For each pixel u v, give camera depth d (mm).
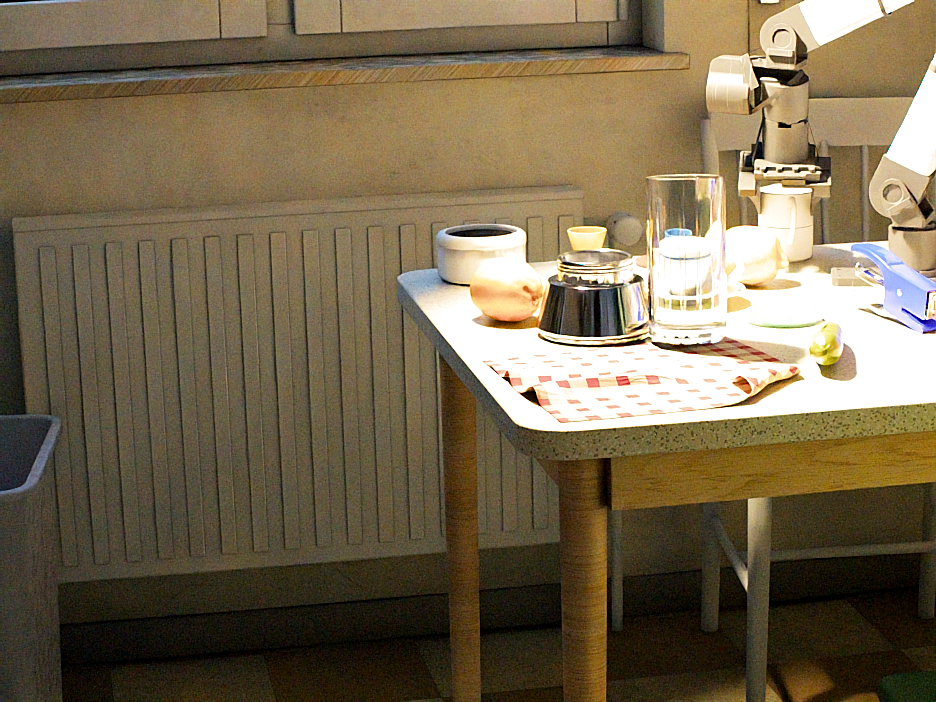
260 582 3475
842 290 2536
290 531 3361
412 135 3355
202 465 3315
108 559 3318
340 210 3263
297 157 3331
